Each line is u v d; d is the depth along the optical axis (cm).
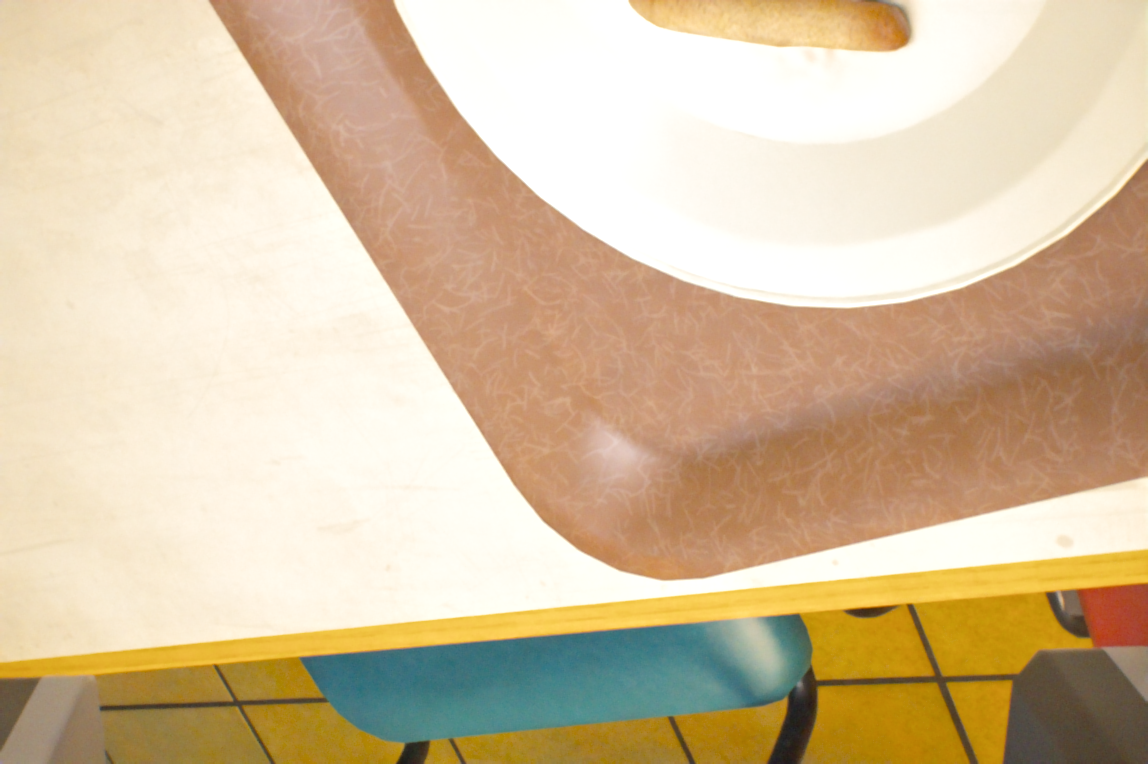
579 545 57.4
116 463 70.7
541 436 56.2
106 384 68.2
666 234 48.9
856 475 51.2
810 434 52.7
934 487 49.4
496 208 54.0
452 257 54.5
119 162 61.3
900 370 50.1
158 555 72.6
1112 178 41.8
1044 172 42.7
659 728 179.0
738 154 48.0
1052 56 42.1
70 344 68.0
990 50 43.4
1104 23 40.7
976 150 44.1
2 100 62.4
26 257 66.4
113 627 77.1
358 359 60.9
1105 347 46.5
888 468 50.4
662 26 45.9
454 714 119.4
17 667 83.0
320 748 209.6
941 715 159.8
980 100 44.0
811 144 47.1
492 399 55.7
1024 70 42.9
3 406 72.2
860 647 160.1
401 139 53.5
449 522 63.1
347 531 66.1
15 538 77.1
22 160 63.6
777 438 53.4
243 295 61.9
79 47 59.2
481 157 53.2
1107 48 40.7
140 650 77.2
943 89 44.5
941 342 49.0
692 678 106.4
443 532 63.5
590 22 48.4
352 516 65.5
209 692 214.5
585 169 49.2
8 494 75.5
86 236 64.2
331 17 52.4
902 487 49.9
